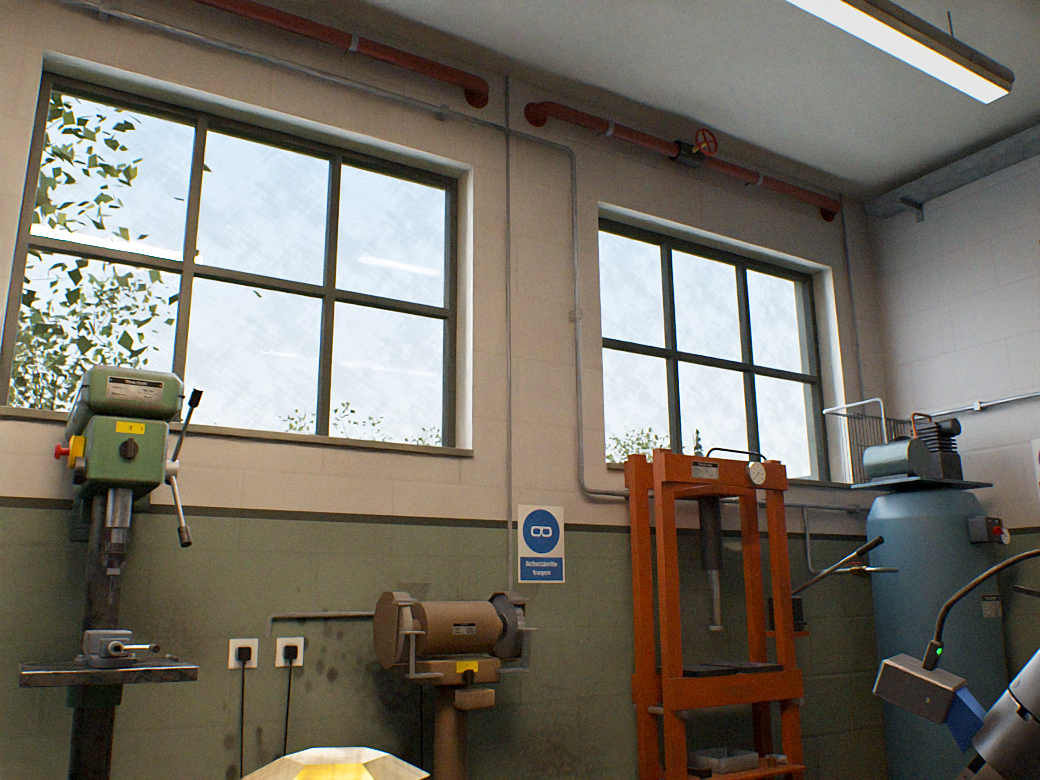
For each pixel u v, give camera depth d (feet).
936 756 10.725
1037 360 12.210
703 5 10.011
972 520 11.138
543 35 10.560
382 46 10.050
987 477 12.667
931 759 10.758
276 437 8.726
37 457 7.609
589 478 10.755
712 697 9.339
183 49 9.110
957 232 13.536
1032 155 12.483
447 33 10.509
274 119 9.708
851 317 14.261
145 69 8.847
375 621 8.395
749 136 12.940
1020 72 11.262
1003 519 12.381
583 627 10.258
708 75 11.395
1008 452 12.432
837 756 12.036
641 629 9.689
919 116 12.362
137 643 7.725
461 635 8.250
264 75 9.549
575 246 11.205
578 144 11.823
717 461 10.096
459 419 10.326
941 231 13.786
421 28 10.409
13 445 7.528
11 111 8.073
